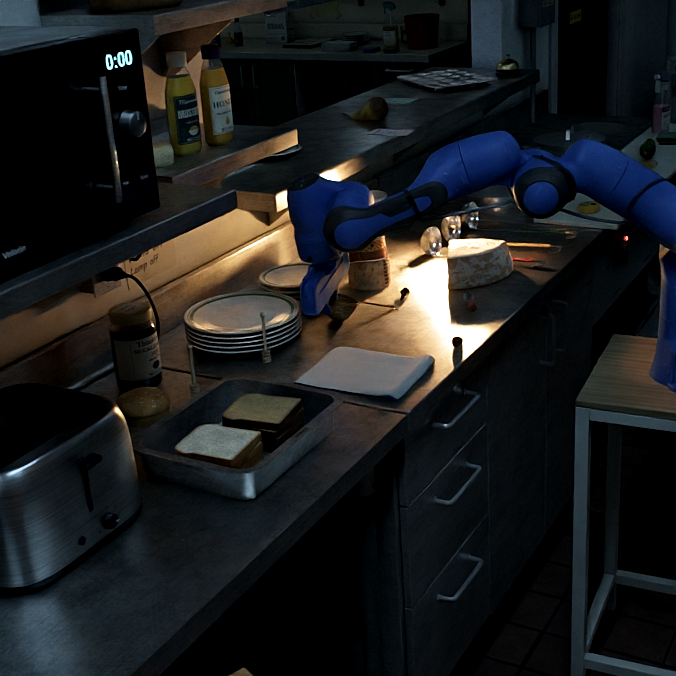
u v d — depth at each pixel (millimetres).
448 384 2175
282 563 2331
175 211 1803
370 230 2204
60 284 1568
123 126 1654
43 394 1757
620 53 5343
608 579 2791
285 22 7034
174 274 2511
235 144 2262
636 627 2819
